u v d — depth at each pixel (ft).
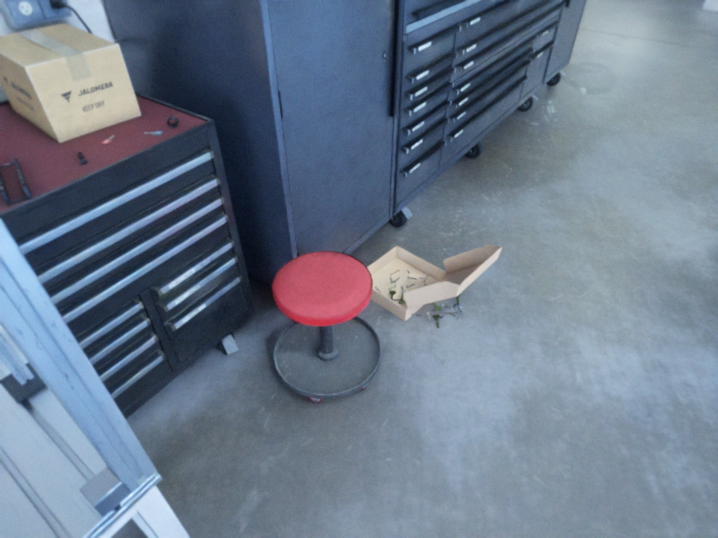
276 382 6.016
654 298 7.145
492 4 7.766
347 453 5.301
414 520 4.767
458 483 5.047
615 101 12.840
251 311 6.180
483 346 6.452
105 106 4.339
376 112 6.154
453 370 6.152
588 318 6.838
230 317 5.888
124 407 5.003
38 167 3.851
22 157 3.979
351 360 5.960
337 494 4.962
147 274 4.573
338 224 6.463
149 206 4.322
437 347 6.440
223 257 5.380
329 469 5.163
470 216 8.769
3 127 4.418
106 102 4.331
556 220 8.670
